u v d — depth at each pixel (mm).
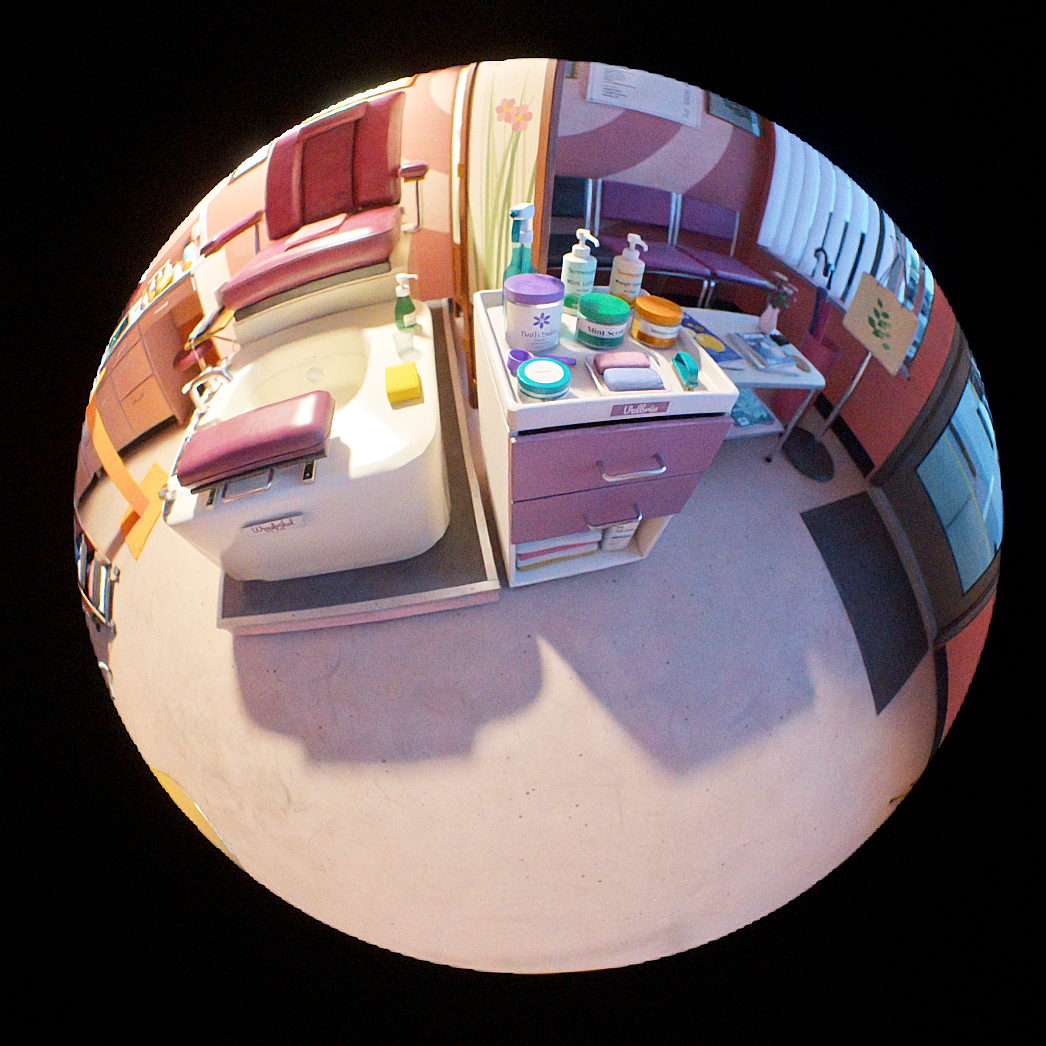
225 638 856
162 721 606
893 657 897
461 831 671
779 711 850
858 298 800
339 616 857
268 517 601
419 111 724
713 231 1476
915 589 1063
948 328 500
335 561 802
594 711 867
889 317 697
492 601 995
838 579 1083
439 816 689
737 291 1946
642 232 1571
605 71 509
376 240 721
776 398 1528
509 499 641
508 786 752
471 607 1000
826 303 1017
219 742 664
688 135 965
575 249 567
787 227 1228
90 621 591
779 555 1133
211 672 785
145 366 912
